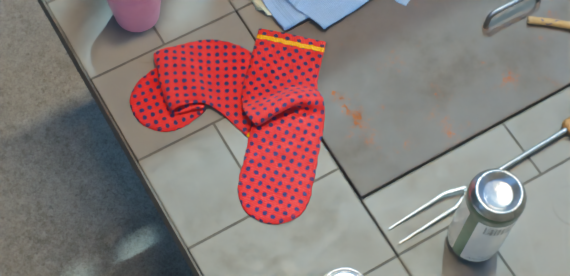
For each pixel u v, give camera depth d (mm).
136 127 1337
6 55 2082
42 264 1892
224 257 1263
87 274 1887
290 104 1325
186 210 1288
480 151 1339
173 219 1283
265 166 1314
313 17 1403
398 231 1286
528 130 1355
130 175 1976
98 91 1359
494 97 1372
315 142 1332
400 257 1272
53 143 2000
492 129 1354
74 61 1400
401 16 1424
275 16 1407
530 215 1302
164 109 1346
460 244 1230
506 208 1140
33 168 1975
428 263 1269
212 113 1350
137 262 1900
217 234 1276
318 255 1268
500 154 1338
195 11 1418
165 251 1911
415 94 1370
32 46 2093
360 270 1262
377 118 1353
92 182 1967
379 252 1273
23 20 2119
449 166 1328
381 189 1311
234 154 1325
